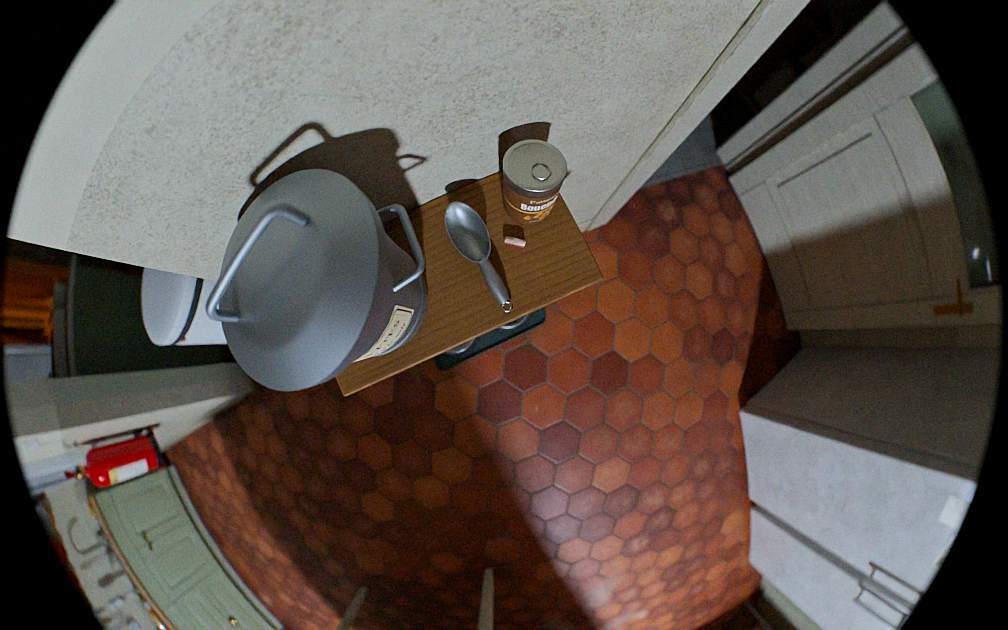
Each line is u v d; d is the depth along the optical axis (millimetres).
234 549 972
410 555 984
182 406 581
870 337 531
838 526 324
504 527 990
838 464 394
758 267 1022
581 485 995
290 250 167
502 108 267
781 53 553
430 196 397
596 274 400
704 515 980
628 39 188
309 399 1012
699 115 362
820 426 519
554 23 159
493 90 233
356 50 127
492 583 884
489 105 255
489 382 1012
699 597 951
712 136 1048
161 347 630
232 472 997
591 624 957
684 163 1041
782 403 775
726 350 1010
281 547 980
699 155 1043
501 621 964
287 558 977
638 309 1018
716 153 1044
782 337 1009
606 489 993
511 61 199
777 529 698
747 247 1026
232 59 71
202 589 565
